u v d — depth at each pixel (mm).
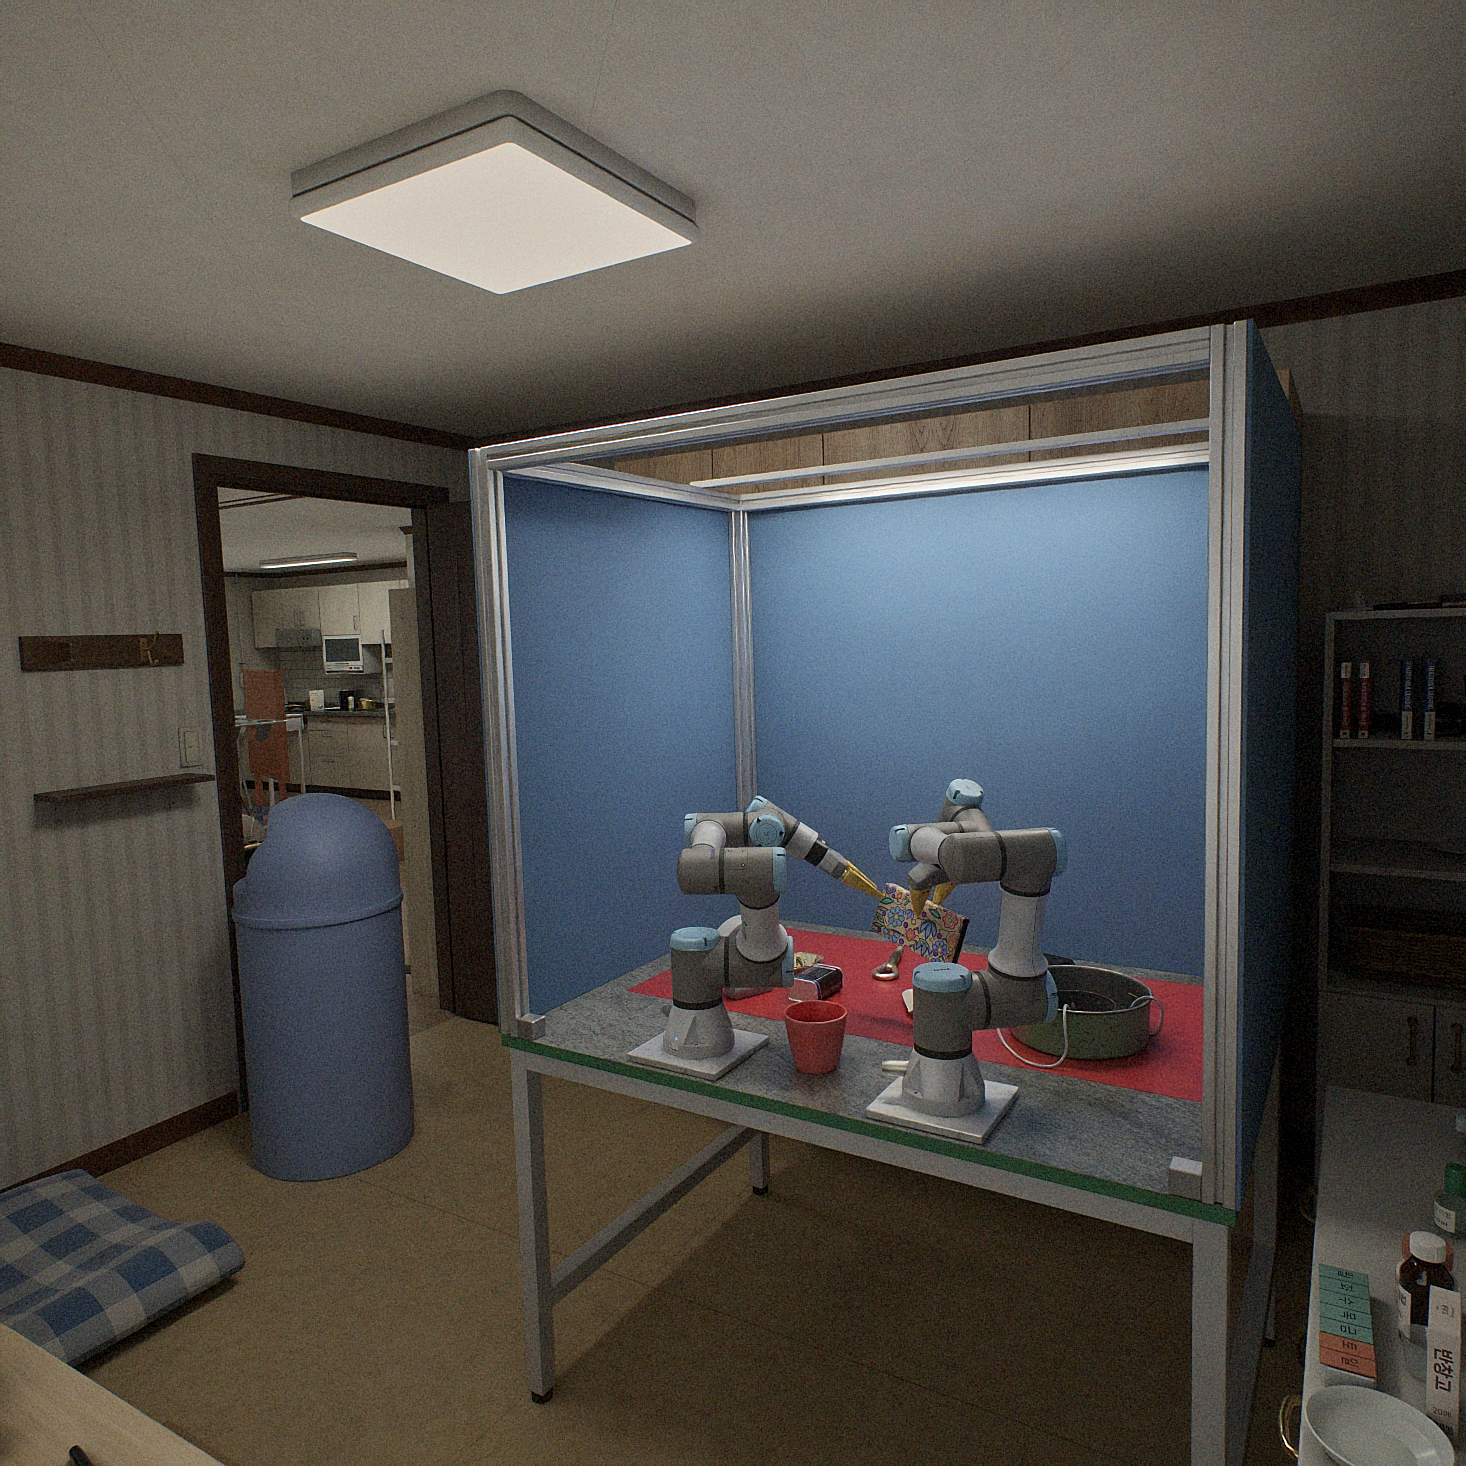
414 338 2754
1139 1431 1923
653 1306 2322
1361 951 2488
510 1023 1965
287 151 1696
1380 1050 2400
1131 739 2209
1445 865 2387
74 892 2909
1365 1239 1224
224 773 3272
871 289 2472
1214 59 1505
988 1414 1975
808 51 1450
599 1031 1978
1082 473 2172
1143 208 2039
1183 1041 1845
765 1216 2665
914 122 1663
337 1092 2910
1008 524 2303
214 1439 1974
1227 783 1274
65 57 1411
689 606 2495
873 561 2480
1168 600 2144
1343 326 2642
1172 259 2333
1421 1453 901
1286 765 1845
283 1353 2207
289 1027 2870
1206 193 1977
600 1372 2119
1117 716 2219
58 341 2687
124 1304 2227
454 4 1319
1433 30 1450
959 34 1420
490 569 1883
